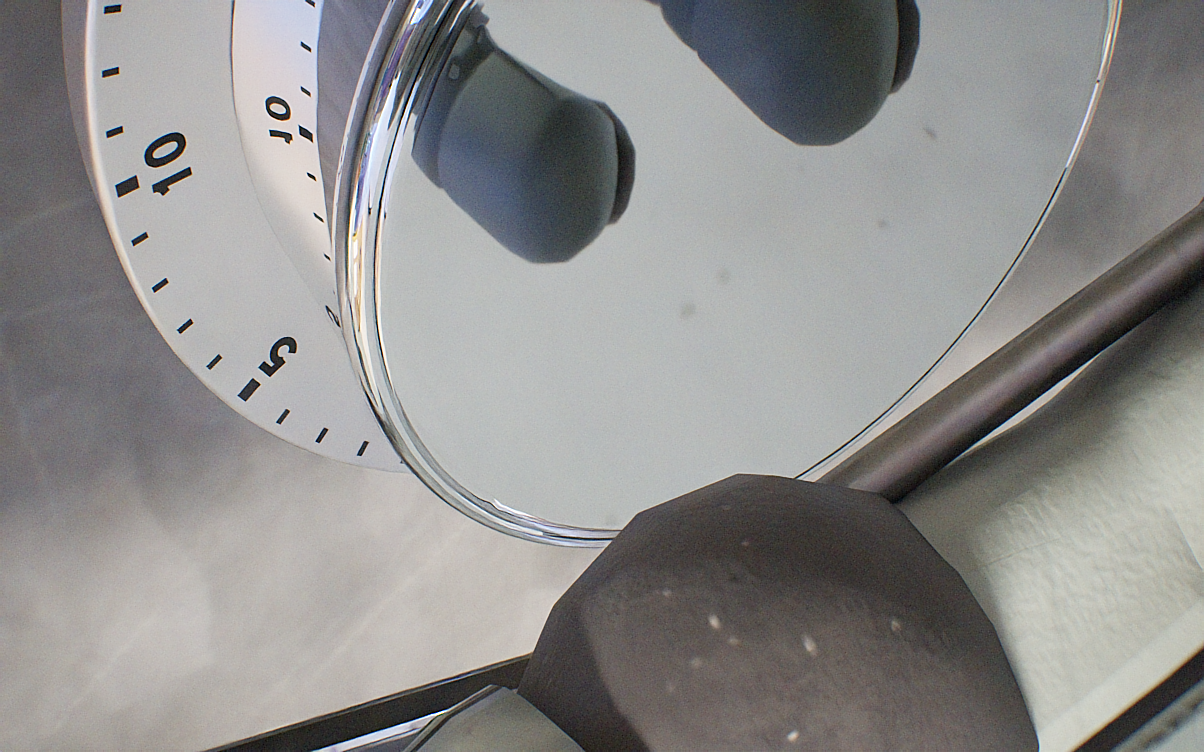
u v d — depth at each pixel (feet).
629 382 0.671
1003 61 0.668
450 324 0.637
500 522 0.680
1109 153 0.927
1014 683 0.371
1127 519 0.382
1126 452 0.387
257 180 0.668
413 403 0.645
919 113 0.665
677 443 0.690
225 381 0.709
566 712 0.367
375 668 0.908
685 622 0.361
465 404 0.652
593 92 0.618
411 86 0.597
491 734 0.362
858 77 0.650
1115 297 0.400
